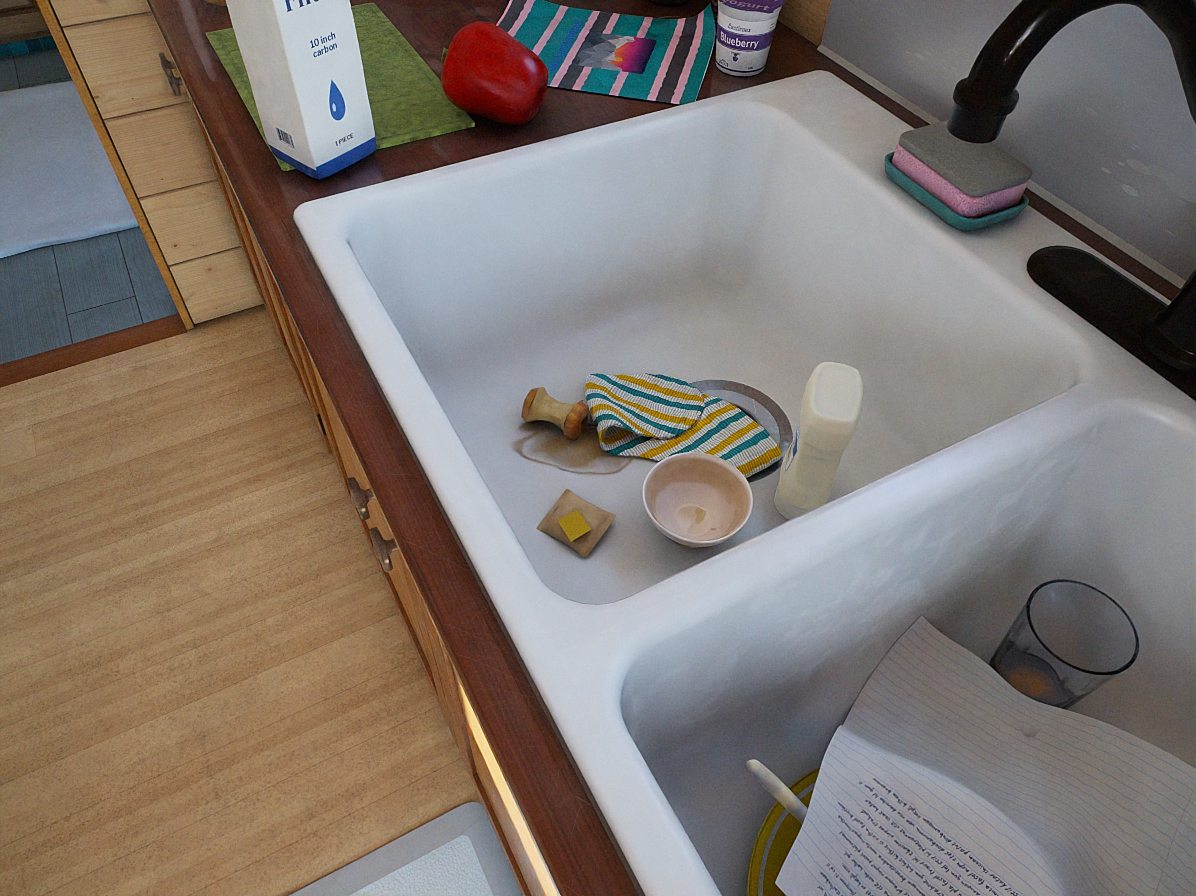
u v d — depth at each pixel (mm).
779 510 742
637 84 854
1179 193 639
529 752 412
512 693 432
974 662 634
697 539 700
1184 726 610
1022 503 591
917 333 733
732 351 879
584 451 784
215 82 841
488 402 824
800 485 682
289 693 1381
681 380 841
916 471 520
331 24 654
